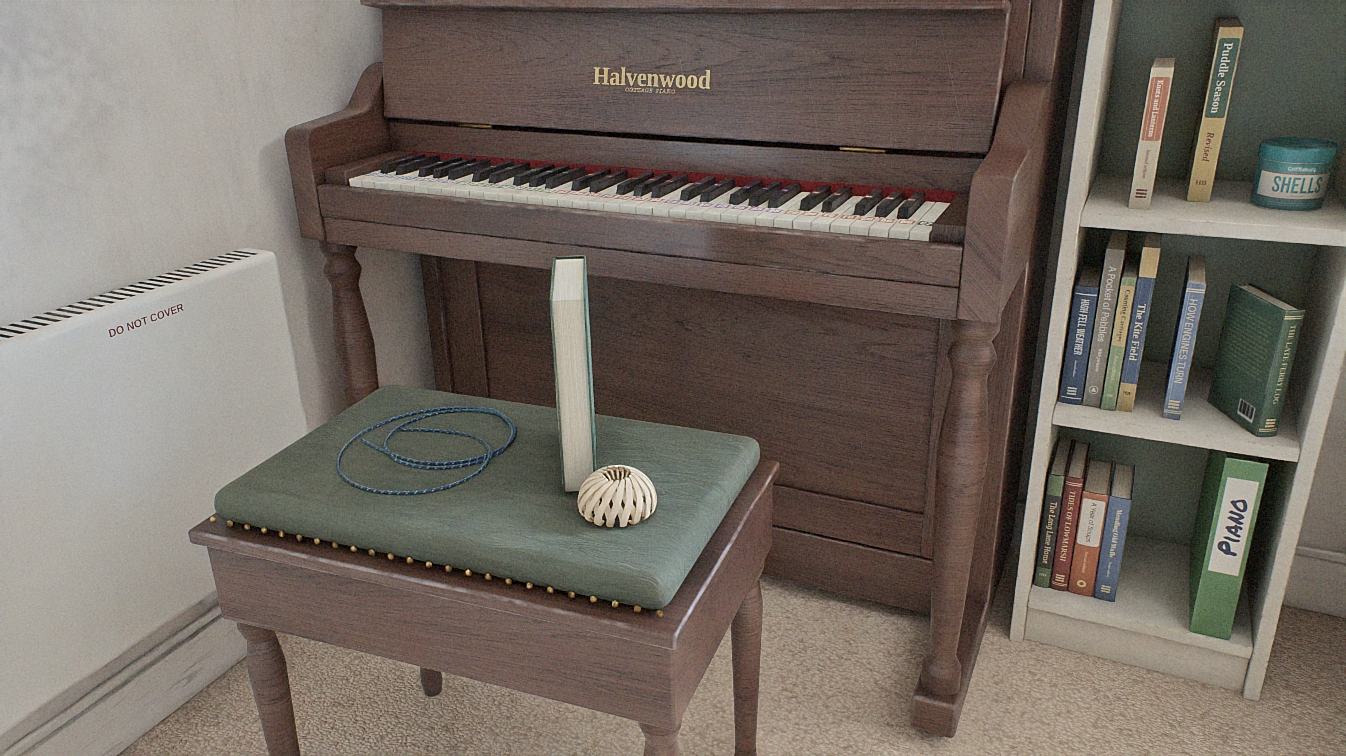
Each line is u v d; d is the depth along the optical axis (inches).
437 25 60.43
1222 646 58.77
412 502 41.77
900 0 47.58
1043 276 63.79
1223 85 52.24
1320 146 51.61
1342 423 62.28
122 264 53.27
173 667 59.36
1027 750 55.67
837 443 63.54
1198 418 56.75
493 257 55.97
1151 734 56.68
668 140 56.50
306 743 57.32
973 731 57.01
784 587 69.79
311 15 62.29
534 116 58.93
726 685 60.81
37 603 47.62
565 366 39.87
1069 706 58.74
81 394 47.95
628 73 55.97
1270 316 52.92
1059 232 64.99
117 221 52.67
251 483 43.59
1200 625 59.02
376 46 67.66
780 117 52.91
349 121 61.04
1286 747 55.76
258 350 57.09
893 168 51.77
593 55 56.63
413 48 61.44
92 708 55.07
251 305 56.18
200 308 53.19
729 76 53.62
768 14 52.13
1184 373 55.52
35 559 47.19
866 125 51.17
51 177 49.31
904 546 63.93
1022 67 50.64
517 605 38.06
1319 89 55.75
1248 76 56.84
